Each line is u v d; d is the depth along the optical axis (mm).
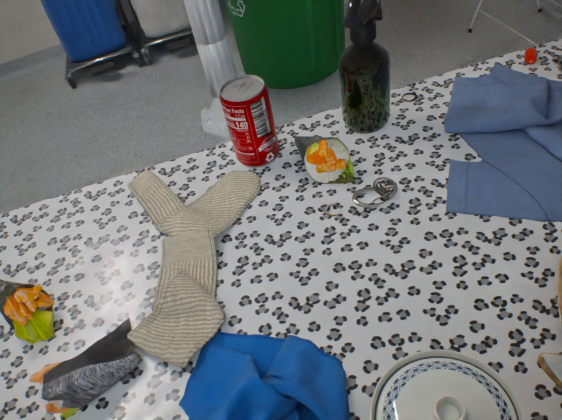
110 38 2841
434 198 618
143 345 510
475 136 685
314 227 616
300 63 2445
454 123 694
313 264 575
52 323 571
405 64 2543
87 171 2327
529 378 443
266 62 2467
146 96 2739
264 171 709
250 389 434
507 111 671
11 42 3117
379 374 470
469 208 594
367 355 485
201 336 516
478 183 621
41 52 3219
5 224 718
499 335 478
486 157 652
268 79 2542
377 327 505
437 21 2815
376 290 536
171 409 478
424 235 579
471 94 755
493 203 594
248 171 707
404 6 3014
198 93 2674
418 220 597
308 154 656
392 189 632
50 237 682
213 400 471
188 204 662
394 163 676
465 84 776
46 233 689
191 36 3196
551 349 458
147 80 2869
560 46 819
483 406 373
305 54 2417
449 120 702
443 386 388
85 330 561
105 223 684
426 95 776
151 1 2777
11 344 562
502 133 681
